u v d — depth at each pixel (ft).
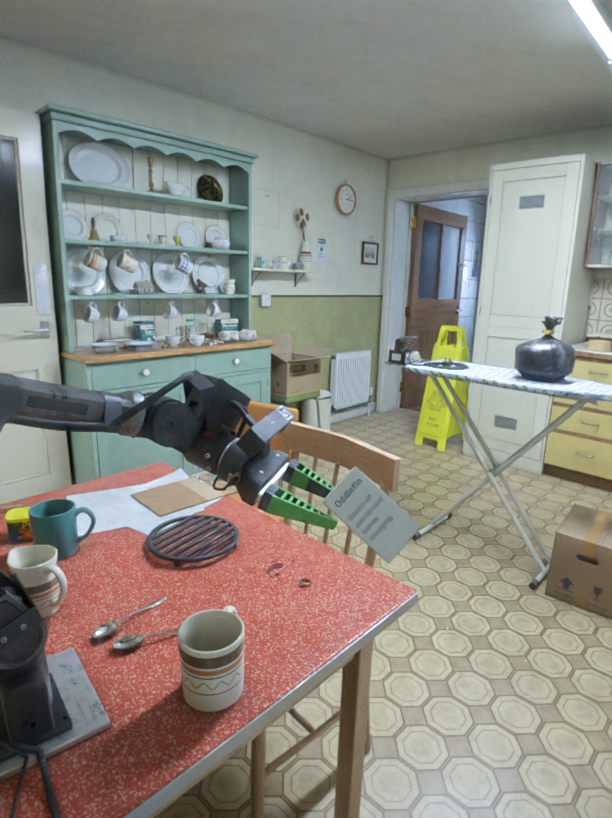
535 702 4.953
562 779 4.128
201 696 1.900
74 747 1.748
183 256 10.211
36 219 7.730
